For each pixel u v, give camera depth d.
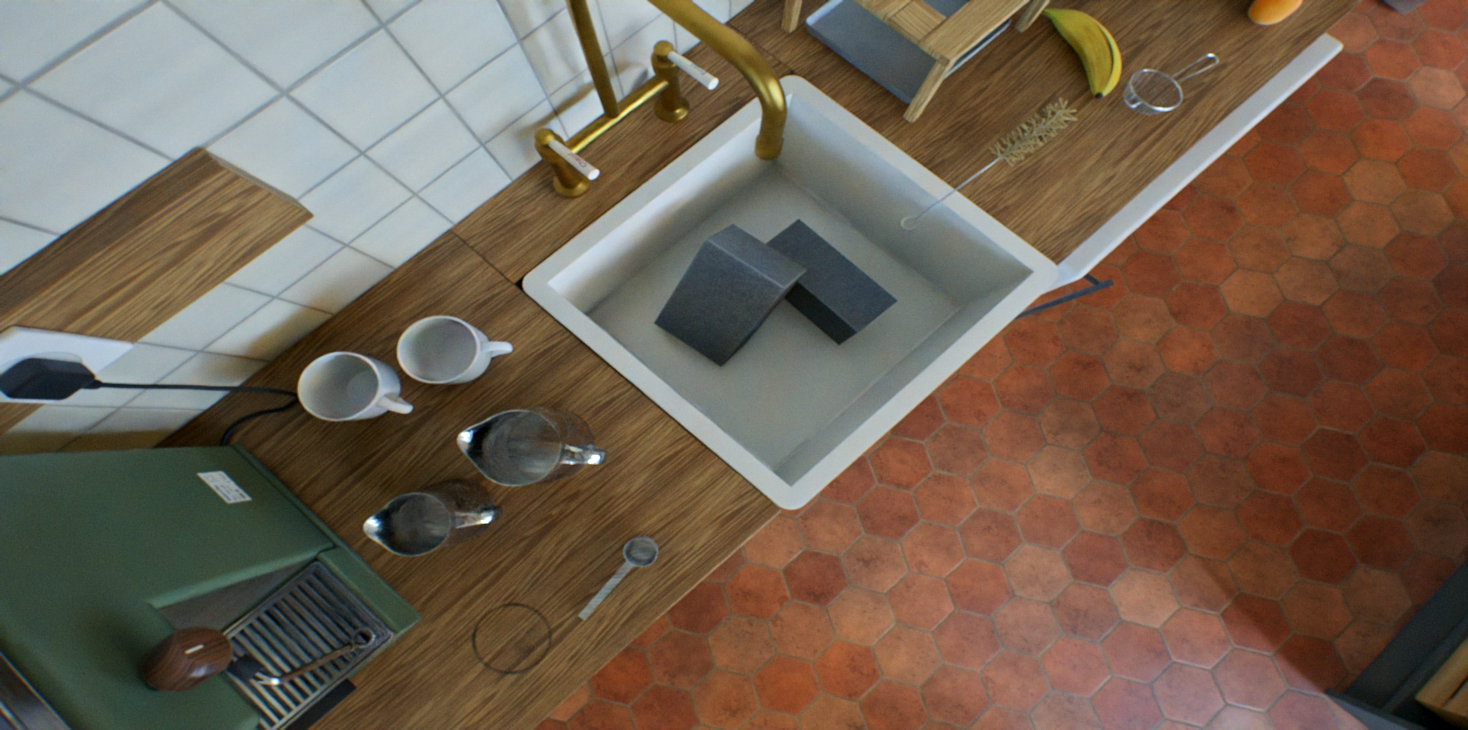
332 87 0.482
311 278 0.650
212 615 0.555
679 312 0.869
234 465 0.650
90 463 0.518
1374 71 1.790
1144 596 1.524
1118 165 0.771
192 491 0.573
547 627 0.670
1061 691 1.484
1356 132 1.755
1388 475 1.580
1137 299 1.665
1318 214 1.710
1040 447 1.592
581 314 0.731
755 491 0.697
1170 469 1.582
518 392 0.718
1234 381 1.624
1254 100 0.841
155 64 0.386
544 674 0.661
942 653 1.499
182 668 0.384
